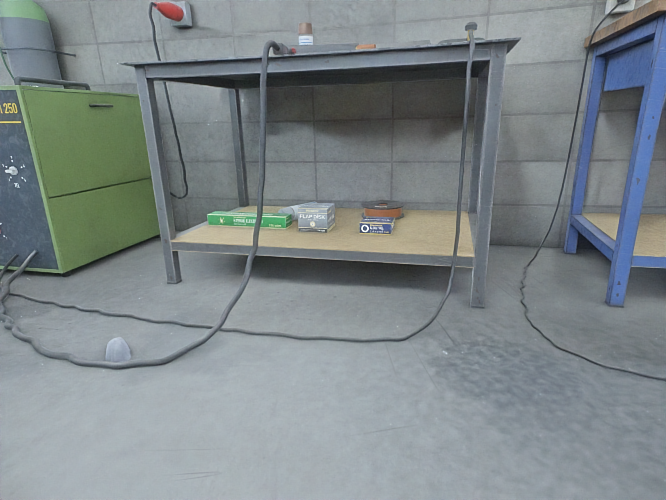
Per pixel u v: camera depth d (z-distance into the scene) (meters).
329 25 2.034
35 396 1.054
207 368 1.142
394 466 0.810
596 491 0.755
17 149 1.682
